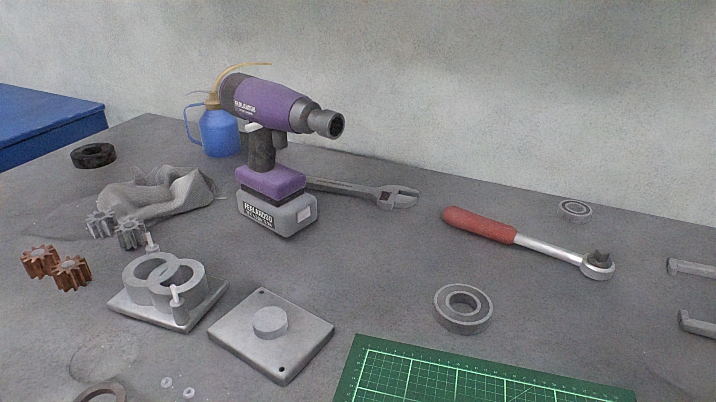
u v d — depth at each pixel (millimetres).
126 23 1059
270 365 475
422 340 525
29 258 601
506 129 810
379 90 875
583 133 759
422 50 803
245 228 715
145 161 912
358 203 781
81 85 1235
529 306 572
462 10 743
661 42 654
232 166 896
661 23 643
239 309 543
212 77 1031
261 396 461
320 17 852
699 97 667
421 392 463
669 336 532
